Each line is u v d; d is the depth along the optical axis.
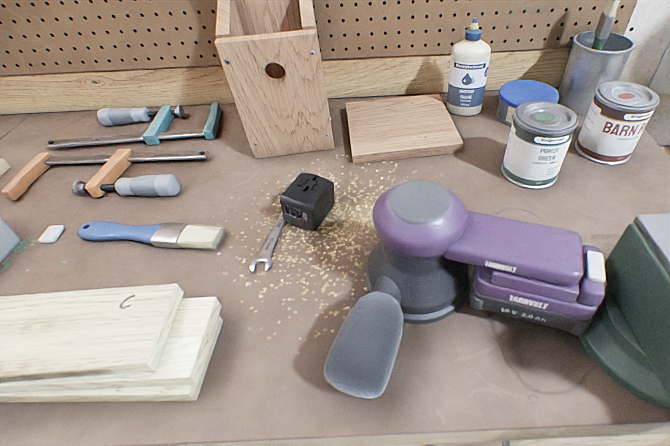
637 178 0.584
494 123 0.709
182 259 0.504
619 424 0.349
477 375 0.382
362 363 0.328
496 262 0.355
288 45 0.534
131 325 0.373
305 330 0.424
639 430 0.366
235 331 0.427
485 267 0.366
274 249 0.510
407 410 0.361
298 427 0.355
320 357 0.402
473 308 0.406
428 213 0.355
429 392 0.372
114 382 0.357
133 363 0.345
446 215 0.356
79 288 0.477
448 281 0.407
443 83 0.780
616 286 0.394
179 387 0.366
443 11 0.678
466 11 0.679
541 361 0.390
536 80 0.782
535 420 0.351
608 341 0.383
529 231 0.374
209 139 0.703
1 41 0.692
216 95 0.784
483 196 0.569
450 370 0.387
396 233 0.357
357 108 0.729
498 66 0.758
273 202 0.577
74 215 0.573
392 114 0.709
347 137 0.694
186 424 0.360
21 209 0.587
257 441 0.354
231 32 0.543
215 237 0.509
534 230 0.374
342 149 0.668
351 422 0.356
